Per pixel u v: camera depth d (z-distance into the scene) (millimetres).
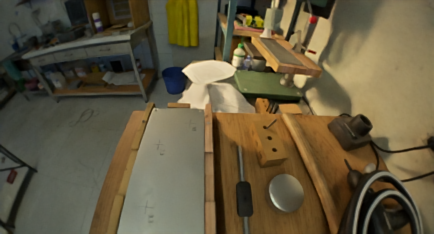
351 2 308
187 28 1401
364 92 326
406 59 177
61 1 1000
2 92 1300
